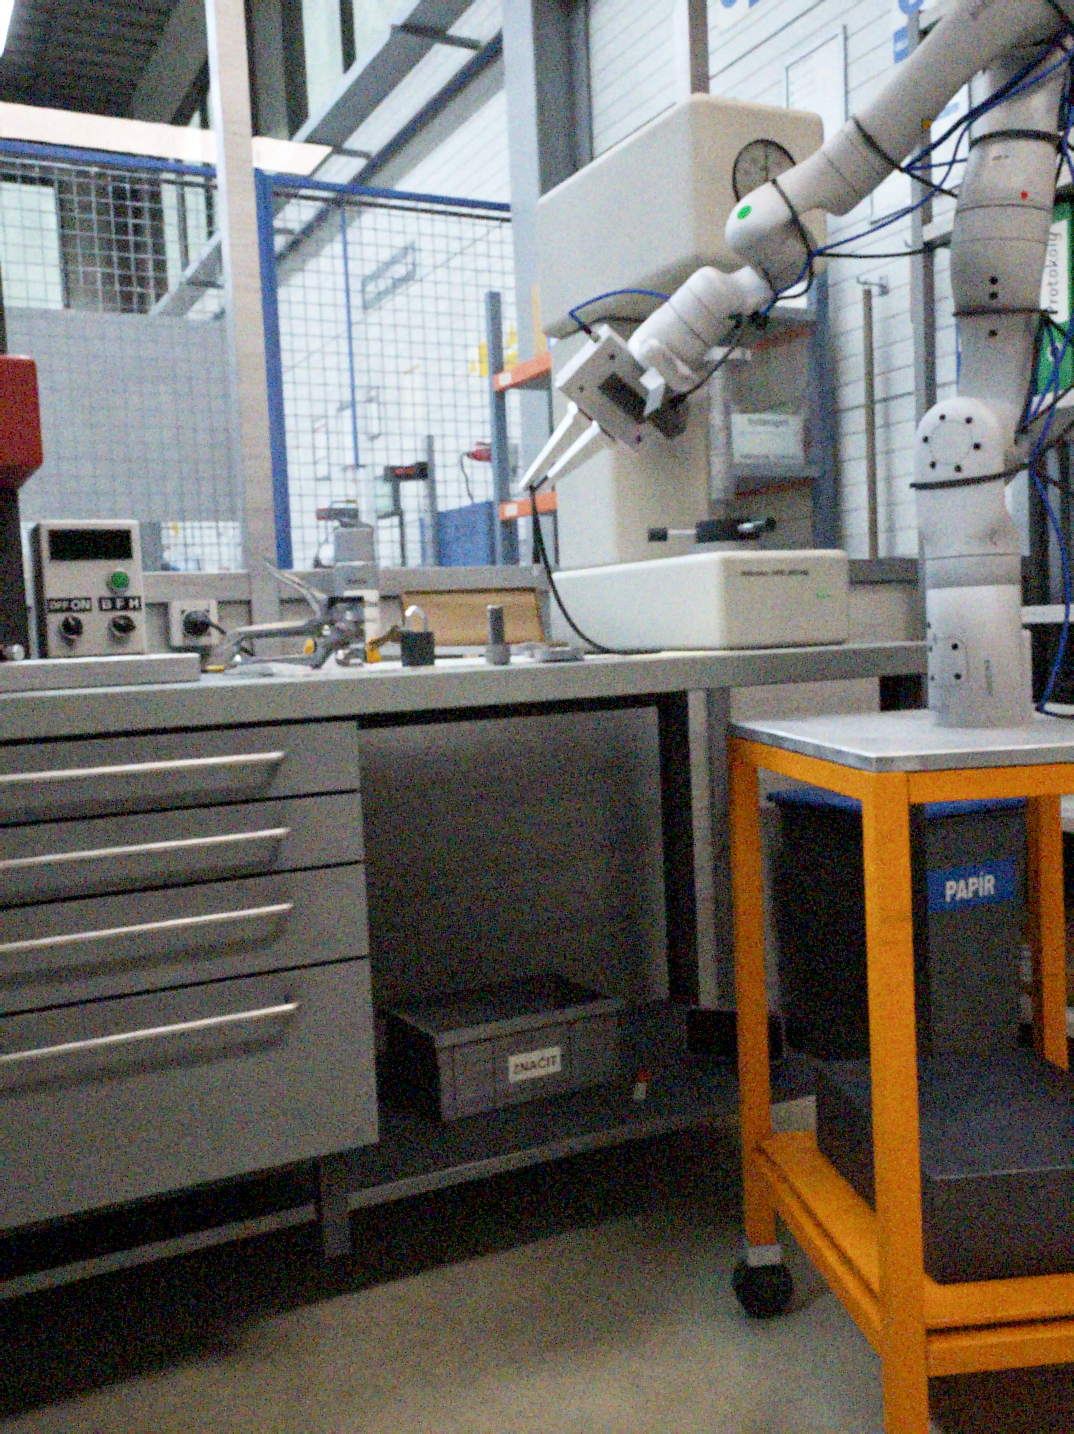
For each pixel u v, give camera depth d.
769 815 2.496
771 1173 1.520
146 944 1.278
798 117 1.762
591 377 1.469
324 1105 1.365
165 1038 1.289
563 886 2.302
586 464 2.033
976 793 1.129
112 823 1.260
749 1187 1.585
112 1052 1.267
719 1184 1.980
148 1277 1.775
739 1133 2.173
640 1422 1.404
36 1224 1.261
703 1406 1.427
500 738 2.237
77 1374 1.549
